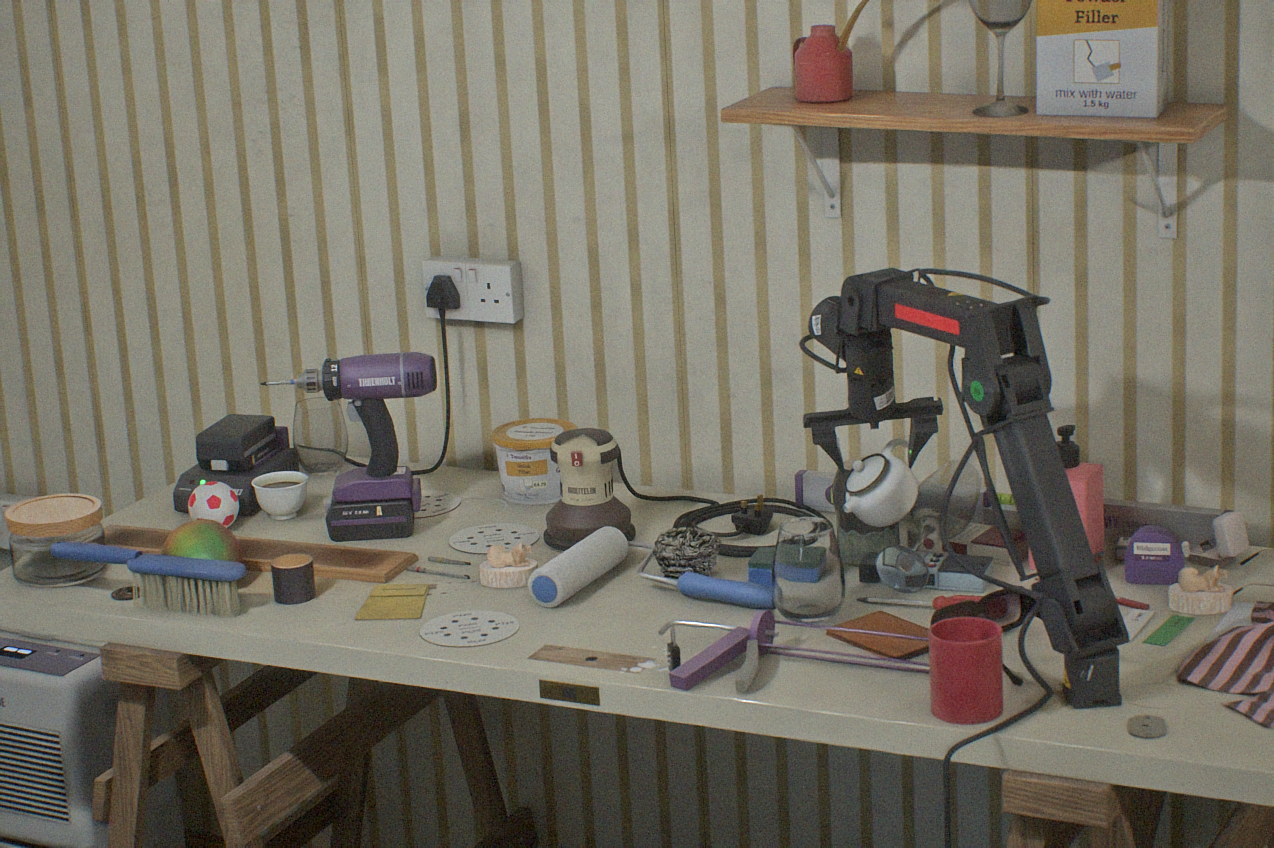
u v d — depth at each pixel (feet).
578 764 13.461
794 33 11.851
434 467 13.029
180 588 11.663
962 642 9.703
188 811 14.694
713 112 12.131
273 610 11.337
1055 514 9.878
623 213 12.477
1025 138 11.518
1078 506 11.134
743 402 12.477
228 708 12.537
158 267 13.749
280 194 13.292
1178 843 12.128
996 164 11.608
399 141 12.904
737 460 12.577
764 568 11.261
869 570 11.241
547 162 12.579
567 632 10.906
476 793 13.394
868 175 11.885
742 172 12.151
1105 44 10.831
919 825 12.694
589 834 13.552
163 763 12.111
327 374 11.962
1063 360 11.724
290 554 11.507
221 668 14.308
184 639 11.251
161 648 11.320
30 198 13.989
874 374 10.711
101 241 13.864
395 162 12.946
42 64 13.713
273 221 13.356
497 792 13.377
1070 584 9.807
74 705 13.188
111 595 11.591
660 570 11.397
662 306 12.524
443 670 10.704
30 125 13.856
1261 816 10.924
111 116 13.613
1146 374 11.575
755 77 11.992
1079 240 11.539
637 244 12.490
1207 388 11.472
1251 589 10.959
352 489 12.084
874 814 12.786
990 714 9.799
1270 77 10.985
